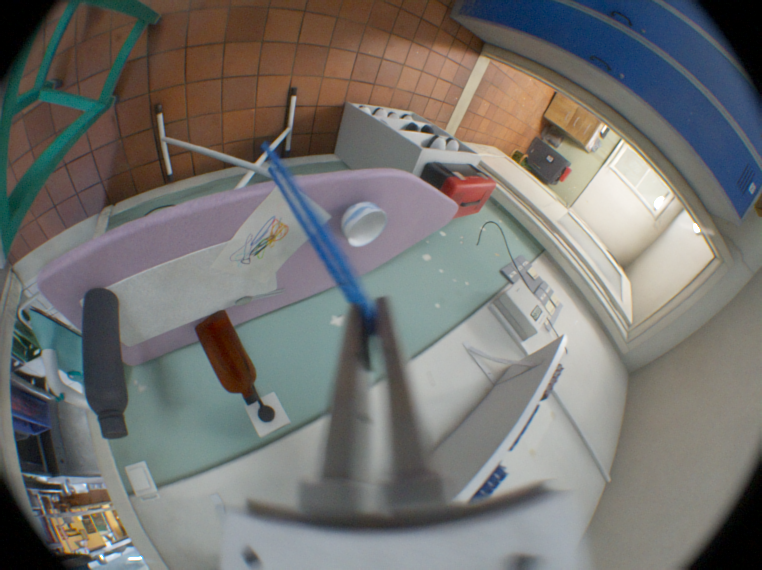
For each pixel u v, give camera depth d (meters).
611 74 0.396
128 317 0.287
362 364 0.103
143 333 0.338
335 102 1.031
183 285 0.345
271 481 0.380
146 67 0.355
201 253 0.329
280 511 0.054
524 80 1.511
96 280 0.199
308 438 0.472
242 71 0.644
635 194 1.928
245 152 0.971
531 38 0.572
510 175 1.718
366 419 0.086
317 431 0.489
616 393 0.824
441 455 0.460
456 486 0.292
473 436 0.448
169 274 0.307
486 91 1.465
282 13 0.509
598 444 0.608
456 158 0.990
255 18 0.473
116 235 0.199
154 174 0.713
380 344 0.099
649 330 0.812
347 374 0.092
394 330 0.103
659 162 0.547
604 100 0.646
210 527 0.249
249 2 0.397
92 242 0.174
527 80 1.525
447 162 0.979
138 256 0.244
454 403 0.624
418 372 0.659
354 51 0.824
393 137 0.914
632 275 1.947
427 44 0.933
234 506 0.309
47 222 0.332
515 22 0.570
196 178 0.870
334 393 0.086
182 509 0.247
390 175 0.474
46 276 0.112
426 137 1.039
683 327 0.593
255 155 1.020
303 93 0.897
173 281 0.323
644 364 0.852
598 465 0.529
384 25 0.749
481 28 0.779
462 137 1.829
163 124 0.589
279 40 0.613
